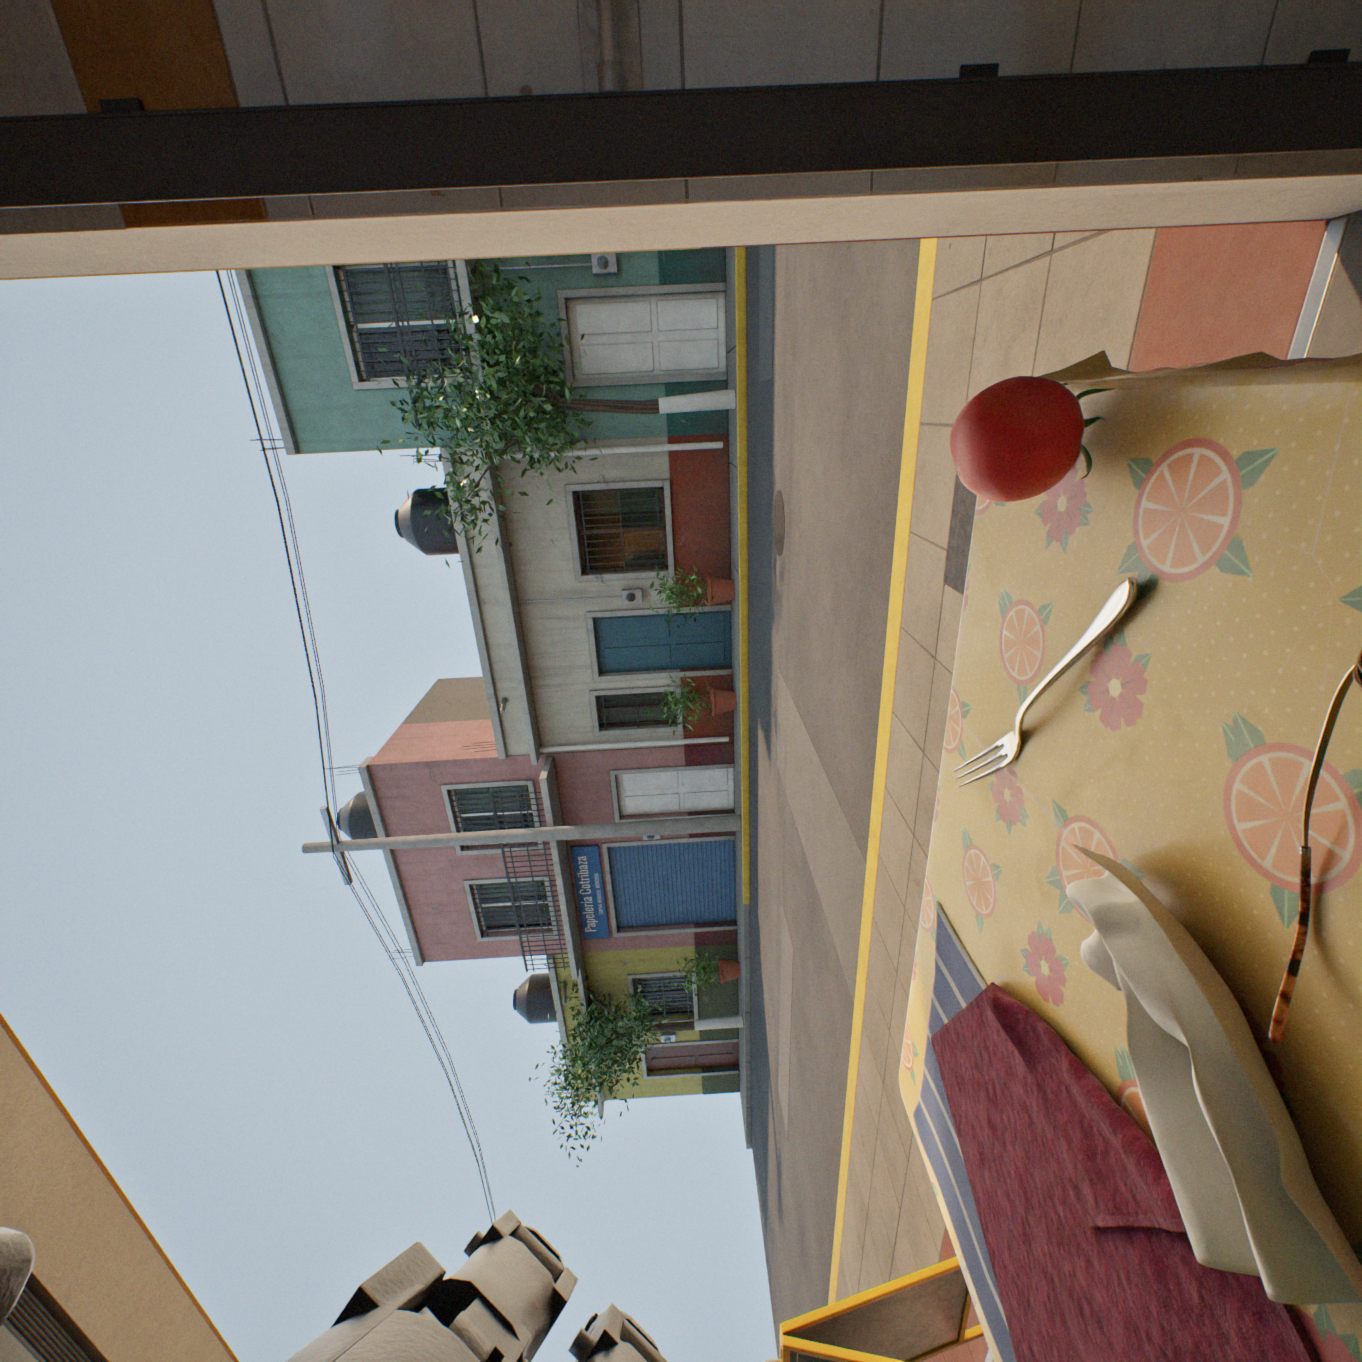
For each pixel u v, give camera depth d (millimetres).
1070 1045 378
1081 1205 363
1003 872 446
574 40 649
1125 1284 333
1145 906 275
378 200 697
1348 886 214
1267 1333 251
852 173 702
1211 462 258
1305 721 225
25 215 697
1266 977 246
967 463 329
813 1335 1826
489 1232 90
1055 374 404
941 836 551
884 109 620
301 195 633
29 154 610
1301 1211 216
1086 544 338
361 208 699
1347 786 212
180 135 609
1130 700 312
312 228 734
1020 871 424
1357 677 169
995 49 664
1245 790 251
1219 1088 245
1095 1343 363
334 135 613
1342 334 912
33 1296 1518
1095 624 324
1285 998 225
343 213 700
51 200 625
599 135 620
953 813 524
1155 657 294
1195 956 265
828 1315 1796
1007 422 306
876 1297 1829
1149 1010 268
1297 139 642
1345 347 909
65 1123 1602
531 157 625
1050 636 375
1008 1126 451
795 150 631
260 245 793
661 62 659
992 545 436
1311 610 221
